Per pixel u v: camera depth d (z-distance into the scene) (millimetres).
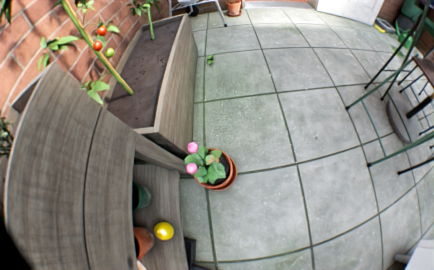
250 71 942
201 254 440
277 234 482
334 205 517
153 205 428
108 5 471
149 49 678
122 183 209
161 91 475
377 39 1218
